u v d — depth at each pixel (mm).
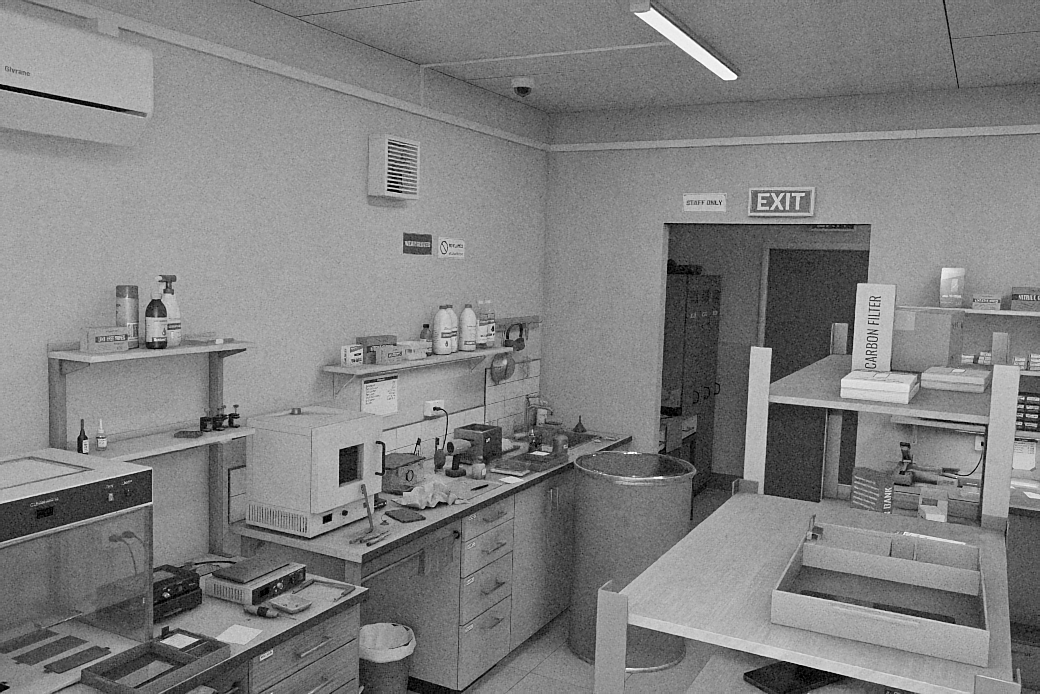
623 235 5084
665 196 4950
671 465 4200
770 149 4660
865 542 1113
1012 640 4010
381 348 3717
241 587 2666
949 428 4341
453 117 4300
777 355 7073
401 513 3382
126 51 2488
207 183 3024
